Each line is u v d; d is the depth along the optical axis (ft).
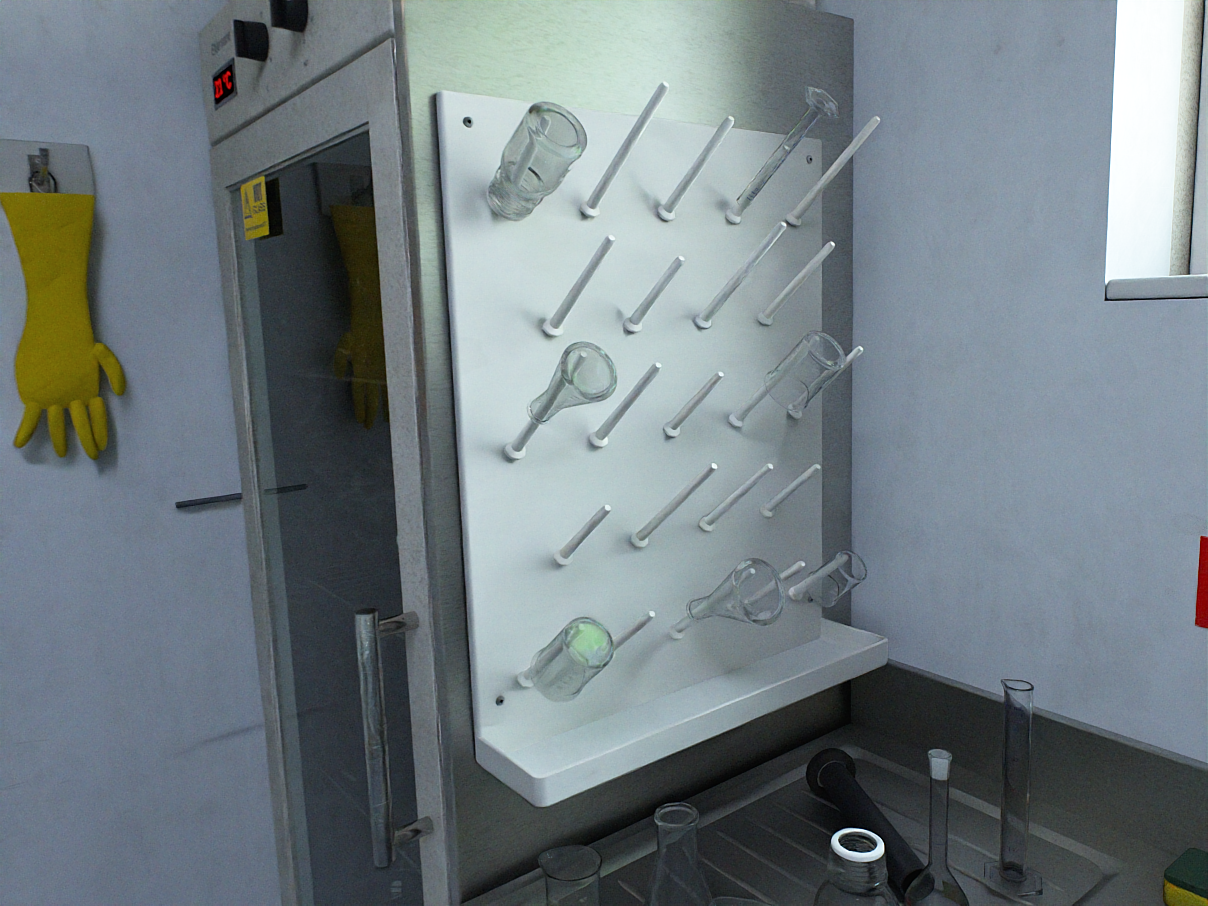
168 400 4.331
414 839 3.037
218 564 4.542
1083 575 3.190
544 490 2.912
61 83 3.950
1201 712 2.938
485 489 2.780
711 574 3.407
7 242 3.888
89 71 4.009
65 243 3.882
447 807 2.904
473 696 2.849
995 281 3.320
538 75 2.800
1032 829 3.195
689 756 3.487
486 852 2.960
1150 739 3.075
